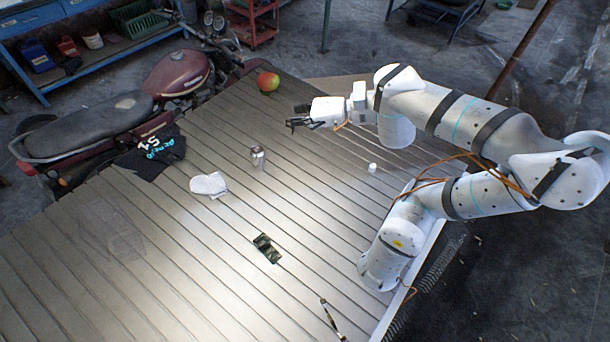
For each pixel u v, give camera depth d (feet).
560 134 9.740
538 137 1.806
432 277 6.850
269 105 5.598
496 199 2.201
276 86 5.598
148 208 4.237
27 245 3.864
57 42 9.699
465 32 13.295
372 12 14.061
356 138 5.178
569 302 6.651
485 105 2.007
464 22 13.129
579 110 10.470
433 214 2.768
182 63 6.162
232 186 4.505
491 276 6.921
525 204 2.094
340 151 4.991
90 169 5.895
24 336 3.276
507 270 7.019
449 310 6.452
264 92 5.800
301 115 5.463
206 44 6.607
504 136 1.874
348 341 3.360
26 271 3.675
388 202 4.443
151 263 3.785
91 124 5.397
